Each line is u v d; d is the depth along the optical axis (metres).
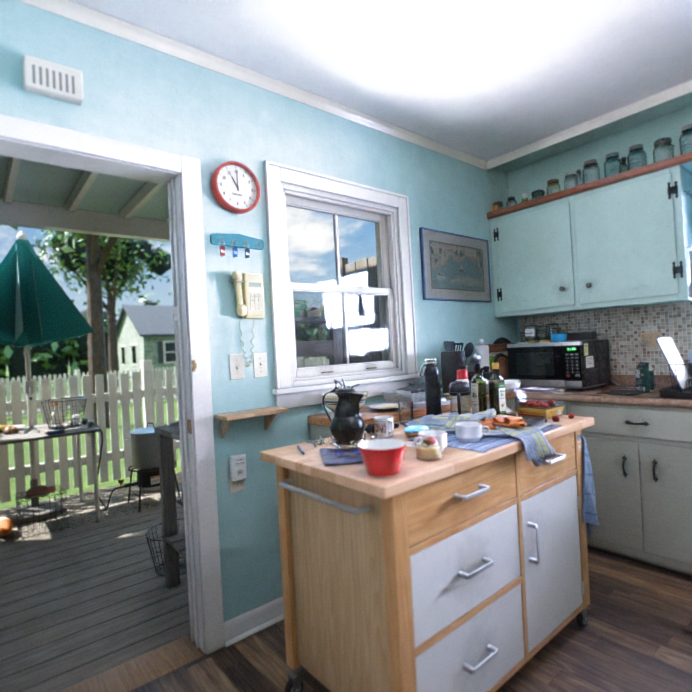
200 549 1.897
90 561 2.840
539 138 3.015
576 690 1.591
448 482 1.357
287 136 2.272
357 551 1.351
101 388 4.528
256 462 2.091
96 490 3.537
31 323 3.714
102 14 1.718
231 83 2.086
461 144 3.048
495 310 3.376
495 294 3.372
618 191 2.699
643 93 2.506
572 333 2.992
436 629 1.297
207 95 2.009
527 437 1.588
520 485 1.612
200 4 1.707
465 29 1.922
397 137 2.784
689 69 2.293
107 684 1.737
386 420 1.758
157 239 3.813
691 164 2.481
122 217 3.669
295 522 1.610
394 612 1.208
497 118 2.714
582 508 1.902
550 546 1.733
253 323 2.067
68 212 3.377
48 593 2.465
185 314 1.912
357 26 1.872
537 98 2.508
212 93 2.024
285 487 1.506
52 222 3.309
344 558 1.401
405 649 1.209
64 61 1.657
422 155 2.933
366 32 1.910
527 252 3.155
